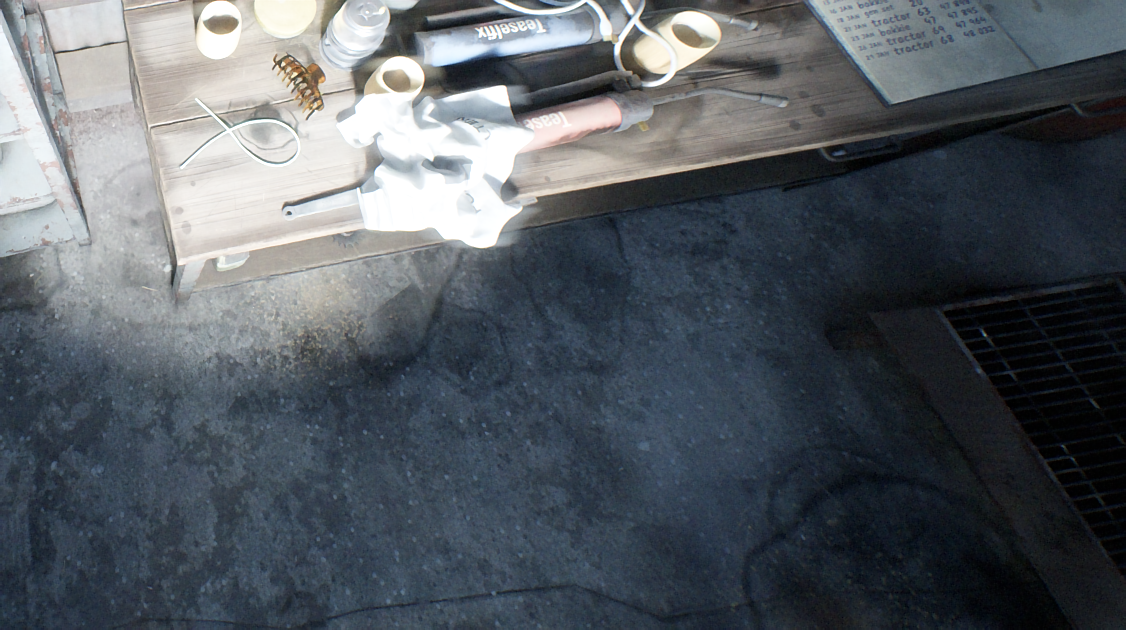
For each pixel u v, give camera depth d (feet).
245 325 6.015
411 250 5.810
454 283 6.183
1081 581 4.906
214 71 3.801
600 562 5.472
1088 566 4.854
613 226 6.401
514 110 3.729
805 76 3.813
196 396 5.802
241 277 5.615
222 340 5.967
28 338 5.957
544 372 5.934
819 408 5.901
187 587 5.341
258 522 5.492
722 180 5.988
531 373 5.928
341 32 3.567
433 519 5.530
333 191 3.548
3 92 2.971
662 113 3.730
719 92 3.659
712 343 6.056
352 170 3.592
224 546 5.433
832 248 6.367
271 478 5.599
